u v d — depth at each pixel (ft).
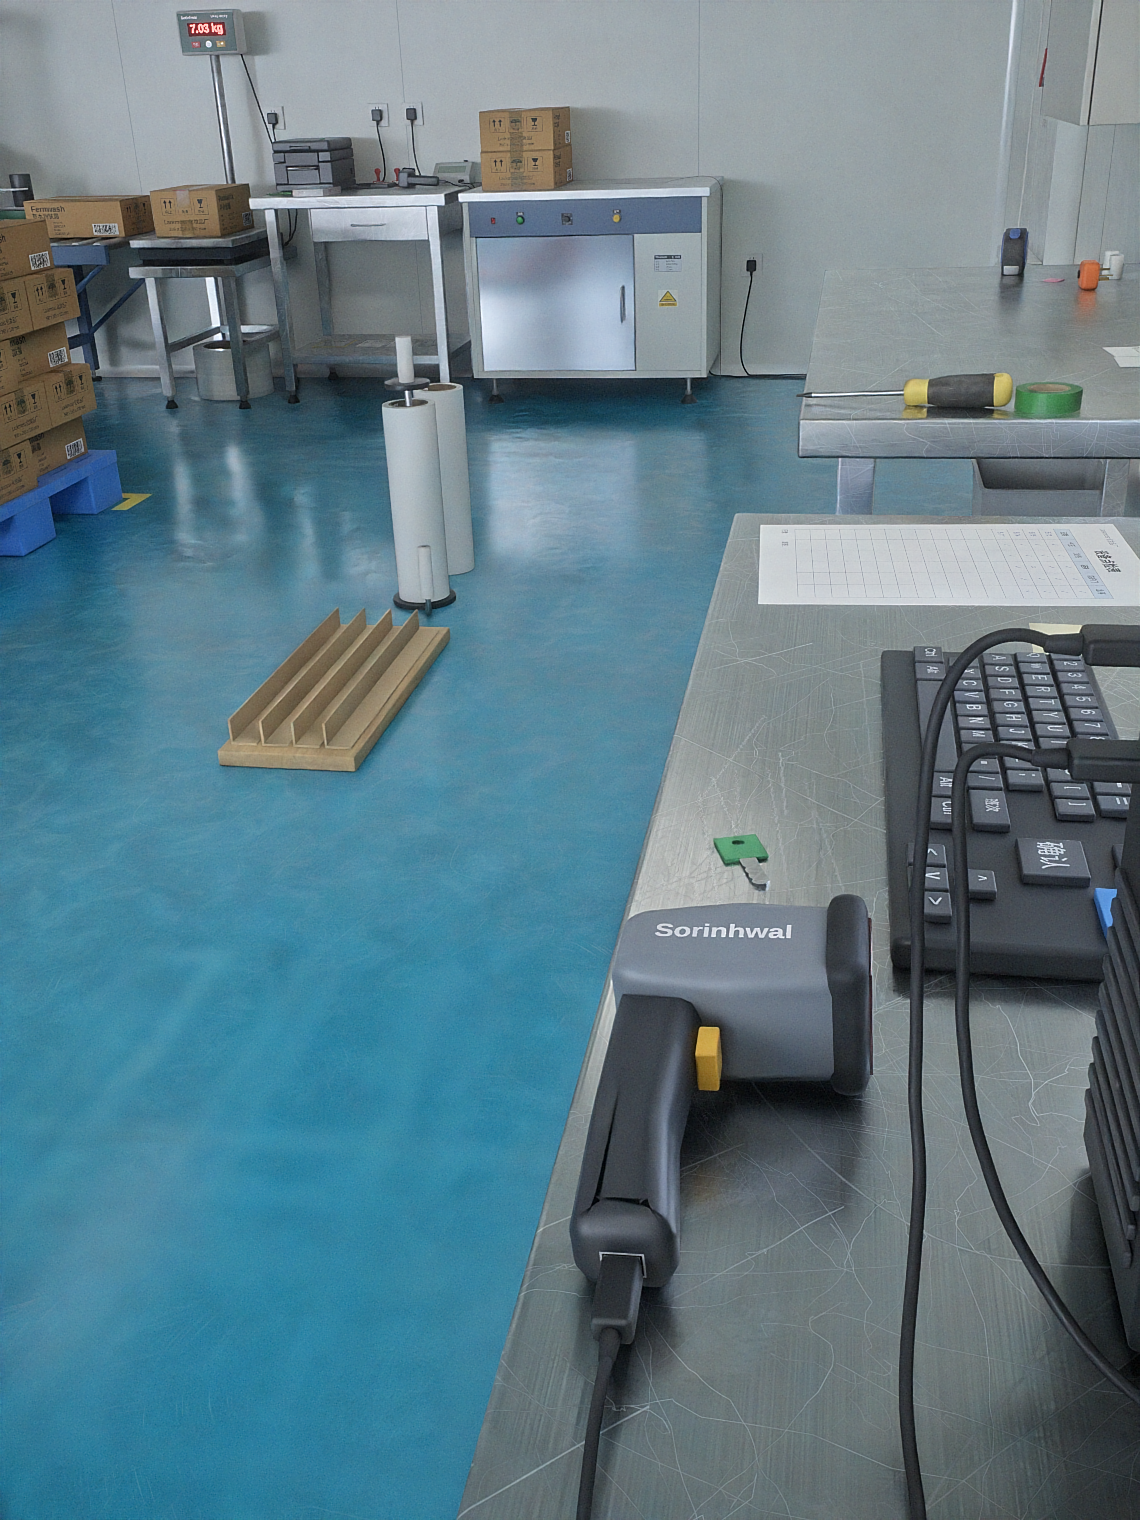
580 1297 1.565
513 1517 1.332
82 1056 6.113
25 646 10.715
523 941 6.799
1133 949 1.470
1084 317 6.300
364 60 18.560
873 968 2.114
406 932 6.909
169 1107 5.784
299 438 16.774
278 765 8.621
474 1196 5.257
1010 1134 1.779
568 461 15.316
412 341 19.103
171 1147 5.565
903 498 13.525
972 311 6.577
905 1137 1.780
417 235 17.490
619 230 16.993
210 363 18.807
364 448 16.199
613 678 9.739
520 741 8.862
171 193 17.648
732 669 3.194
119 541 13.152
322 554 12.572
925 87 17.571
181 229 17.810
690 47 17.836
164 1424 4.418
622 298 17.194
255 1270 4.971
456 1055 6.021
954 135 17.732
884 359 5.597
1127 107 8.111
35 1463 4.314
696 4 17.631
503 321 17.673
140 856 7.697
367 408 18.202
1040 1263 1.588
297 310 20.065
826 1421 1.413
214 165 19.443
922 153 17.875
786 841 2.472
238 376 18.254
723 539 12.552
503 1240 5.054
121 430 17.493
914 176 17.997
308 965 6.680
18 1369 4.631
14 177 18.991
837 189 18.211
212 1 18.592
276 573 12.123
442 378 18.169
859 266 18.543
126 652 10.526
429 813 8.029
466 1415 4.403
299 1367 4.591
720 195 18.480
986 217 18.049
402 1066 5.967
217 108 18.569
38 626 11.110
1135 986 1.429
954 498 13.458
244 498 14.391
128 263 20.211
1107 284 7.168
